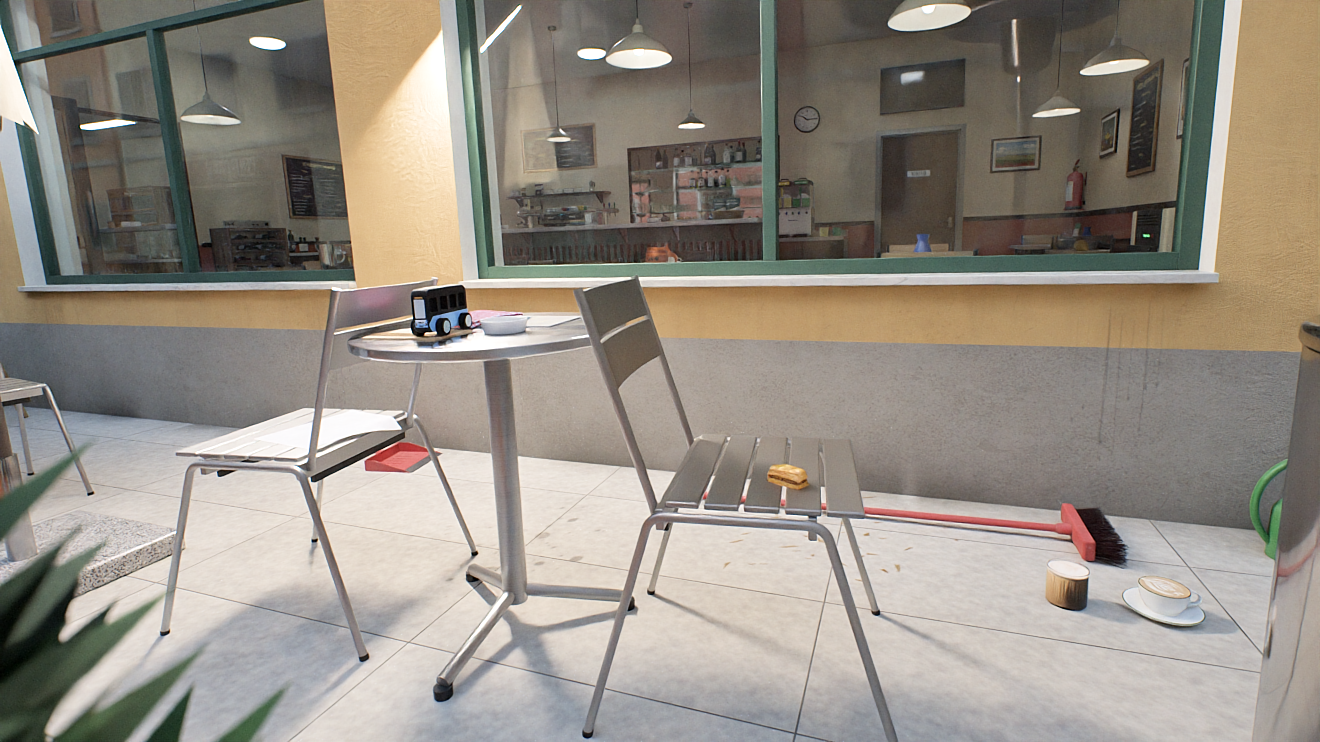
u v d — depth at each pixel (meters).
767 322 2.287
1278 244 1.754
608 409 2.572
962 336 2.071
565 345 1.217
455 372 2.810
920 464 2.183
